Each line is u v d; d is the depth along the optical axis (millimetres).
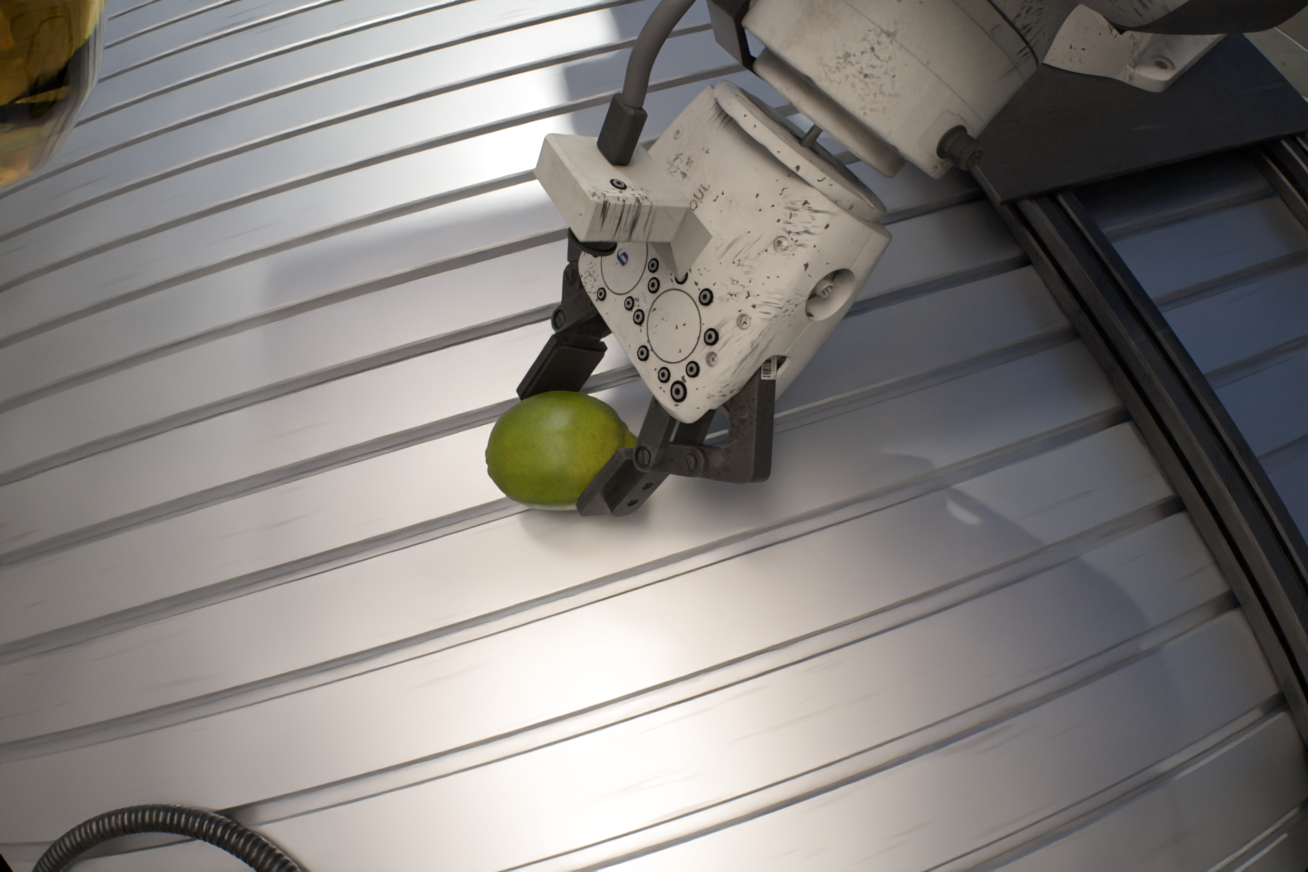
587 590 329
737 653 303
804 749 284
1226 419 309
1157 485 328
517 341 379
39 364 388
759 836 270
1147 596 304
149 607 323
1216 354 359
